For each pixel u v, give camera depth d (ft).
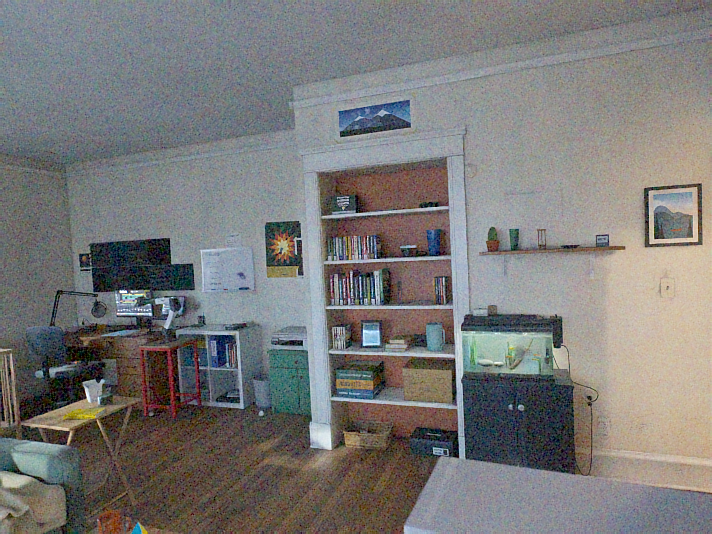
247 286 15.651
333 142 10.728
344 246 10.994
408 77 10.033
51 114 12.134
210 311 16.291
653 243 8.606
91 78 9.887
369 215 10.638
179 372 15.241
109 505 9.143
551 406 8.352
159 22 7.686
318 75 10.370
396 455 10.692
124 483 9.072
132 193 17.177
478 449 8.855
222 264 15.945
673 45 8.345
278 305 15.327
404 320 11.524
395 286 11.550
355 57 9.495
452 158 9.754
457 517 2.884
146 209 16.996
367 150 10.388
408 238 11.358
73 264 18.449
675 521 2.734
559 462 8.365
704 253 8.379
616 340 8.959
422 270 11.288
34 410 15.346
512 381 8.572
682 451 8.693
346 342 11.234
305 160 10.931
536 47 9.123
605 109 8.779
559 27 8.610
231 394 15.001
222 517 8.524
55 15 7.306
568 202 9.099
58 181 17.972
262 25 7.964
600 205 8.909
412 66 9.988
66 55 8.732
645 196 8.585
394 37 8.677
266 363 15.628
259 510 8.694
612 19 8.398
